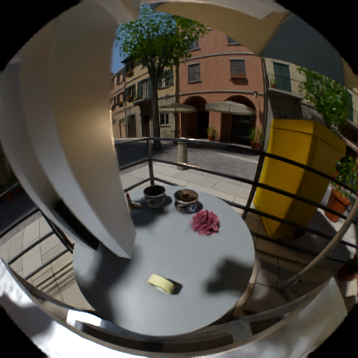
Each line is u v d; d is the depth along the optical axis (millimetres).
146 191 461
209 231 352
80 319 276
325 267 438
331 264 403
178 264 262
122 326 112
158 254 287
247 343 56
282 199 943
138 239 328
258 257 896
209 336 309
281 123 900
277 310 196
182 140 1059
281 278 594
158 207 465
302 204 787
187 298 184
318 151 512
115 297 170
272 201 1139
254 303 492
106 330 277
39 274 463
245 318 357
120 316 132
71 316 260
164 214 429
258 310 430
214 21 248
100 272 217
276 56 428
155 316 145
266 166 1345
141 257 275
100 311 129
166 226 378
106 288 184
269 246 978
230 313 500
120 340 217
